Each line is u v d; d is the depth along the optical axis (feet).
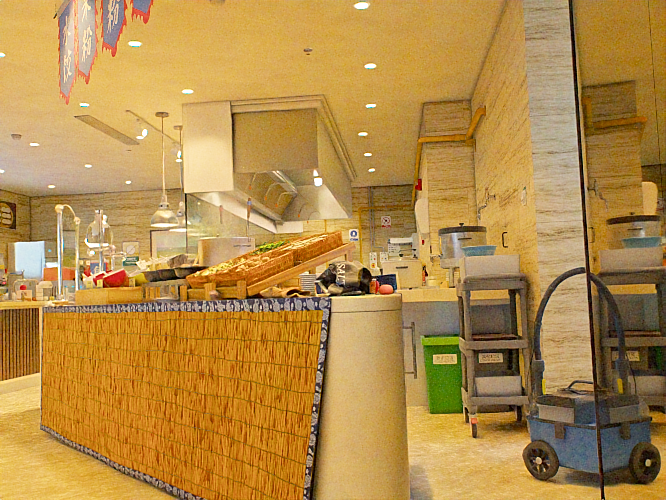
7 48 15.585
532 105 12.173
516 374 13.291
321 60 17.208
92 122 24.023
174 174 34.733
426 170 21.668
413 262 17.350
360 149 28.043
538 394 10.290
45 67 16.926
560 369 11.826
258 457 7.781
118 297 12.674
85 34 11.658
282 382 7.489
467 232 15.671
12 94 20.613
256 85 19.029
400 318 7.059
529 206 12.580
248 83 18.824
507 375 13.632
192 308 9.294
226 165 20.255
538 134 12.129
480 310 16.083
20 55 16.051
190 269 11.276
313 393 7.029
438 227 21.137
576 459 9.155
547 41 12.219
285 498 7.296
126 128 25.174
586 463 9.041
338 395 6.844
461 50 16.885
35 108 22.168
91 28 11.360
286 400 7.404
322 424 7.036
